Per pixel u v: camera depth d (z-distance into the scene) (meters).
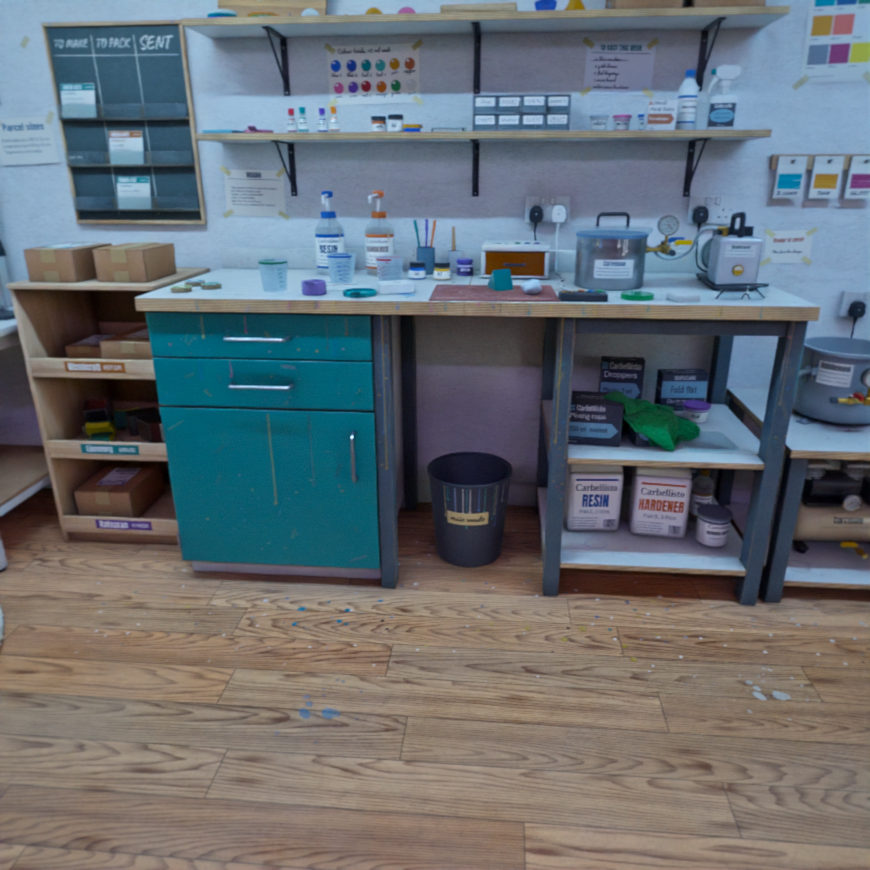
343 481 2.022
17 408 2.744
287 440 1.992
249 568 2.226
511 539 2.436
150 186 2.383
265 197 2.375
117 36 2.226
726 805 1.410
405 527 2.520
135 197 2.386
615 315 1.766
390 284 1.891
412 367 2.449
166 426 2.010
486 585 2.164
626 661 1.826
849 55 2.082
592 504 2.198
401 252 2.364
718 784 1.458
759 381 2.450
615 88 2.167
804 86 2.122
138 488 2.449
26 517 2.599
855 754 1.533
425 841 1.335
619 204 2.286
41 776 1.481
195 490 2.075
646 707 1.669
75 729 1.606
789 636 1.923
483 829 1.359
